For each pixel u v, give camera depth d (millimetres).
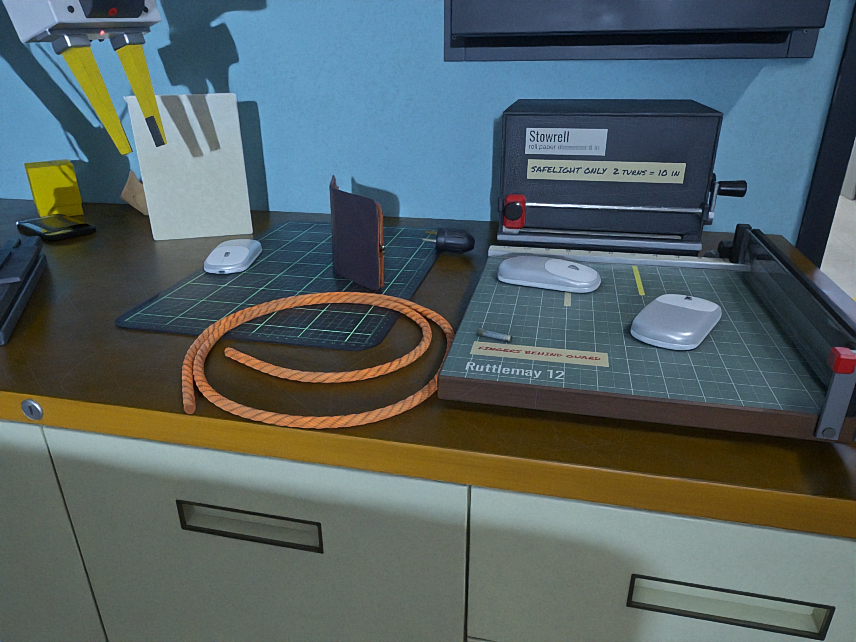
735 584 436
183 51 1051
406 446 453
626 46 890
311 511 504
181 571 573
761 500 403
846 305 679
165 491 535
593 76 921
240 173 940
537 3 784
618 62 906
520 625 501
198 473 516
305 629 565
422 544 490
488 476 446
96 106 628
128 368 563
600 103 845
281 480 498
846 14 821
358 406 498
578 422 472
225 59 1039
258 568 547
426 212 1065
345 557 516
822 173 894
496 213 1037
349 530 502
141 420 504
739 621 450
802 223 928
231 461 502
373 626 542
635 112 721
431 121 1002
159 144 686
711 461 426
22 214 1118
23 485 576
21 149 1204
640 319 535
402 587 514
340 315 664
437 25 942
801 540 410
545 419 477
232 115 906
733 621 450
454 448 444
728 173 931
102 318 671
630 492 424
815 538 407
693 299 573
